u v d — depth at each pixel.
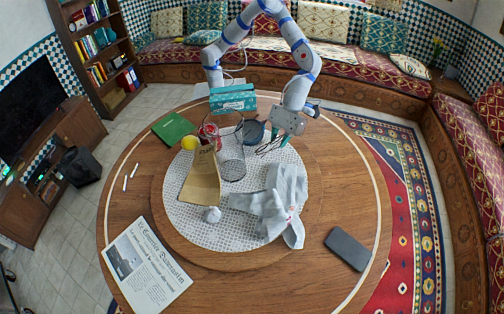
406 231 0.953
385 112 1.726
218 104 0.857
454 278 0.646
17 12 0.544
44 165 1.084
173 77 2.230
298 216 0.531
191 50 1.881
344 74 1.602
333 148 0.728
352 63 1.493
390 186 1.185
